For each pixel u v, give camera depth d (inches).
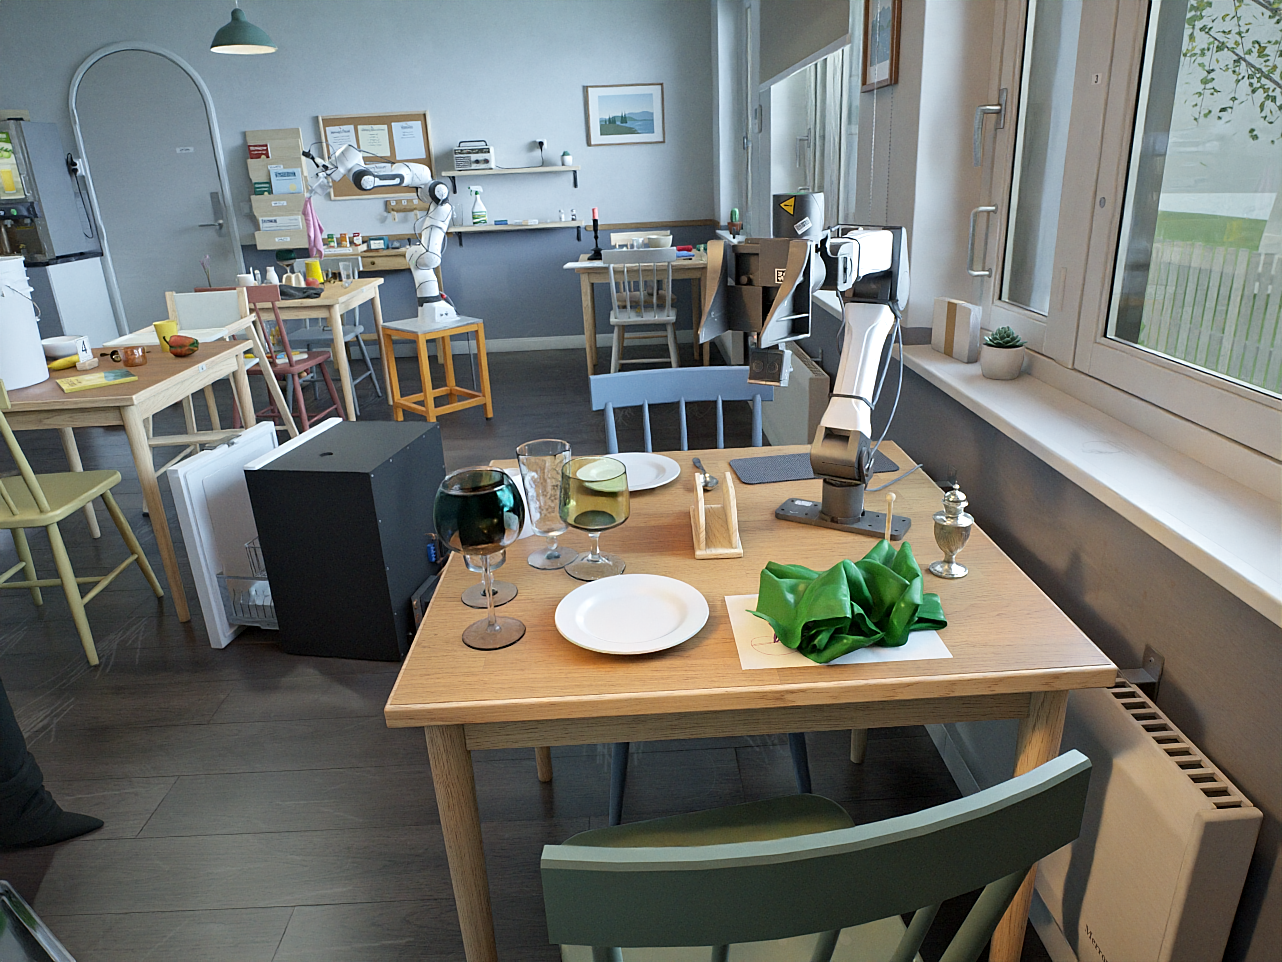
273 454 88.42
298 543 87.25
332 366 236.83
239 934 58.15
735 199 218.29
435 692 35.56
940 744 72.69
